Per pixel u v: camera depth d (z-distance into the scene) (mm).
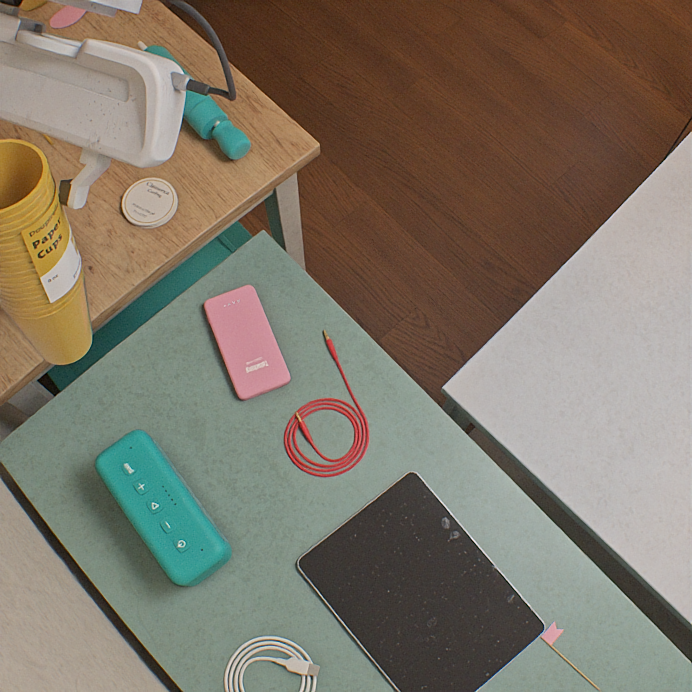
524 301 1875
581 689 817
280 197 1243
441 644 828
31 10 1231
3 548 720
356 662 828
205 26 466
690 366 1042
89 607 833
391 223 1944
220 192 1103
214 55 1193
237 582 857
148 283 1072
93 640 748
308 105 2069
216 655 827
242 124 1145
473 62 2135
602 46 2174
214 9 2193
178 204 1095
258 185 1108
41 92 502
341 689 817
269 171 1116
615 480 985
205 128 1100
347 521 877
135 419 922
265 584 857
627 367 1041
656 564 945
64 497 886
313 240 1924
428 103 2079
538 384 1030
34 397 1130
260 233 1013
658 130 2069
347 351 958
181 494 823
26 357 1010
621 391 1028
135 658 830
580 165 2019
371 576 855
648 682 818
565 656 831
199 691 812
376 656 823
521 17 2204
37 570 767
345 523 876
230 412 928
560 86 2113
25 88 503
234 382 926
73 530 873
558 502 992
